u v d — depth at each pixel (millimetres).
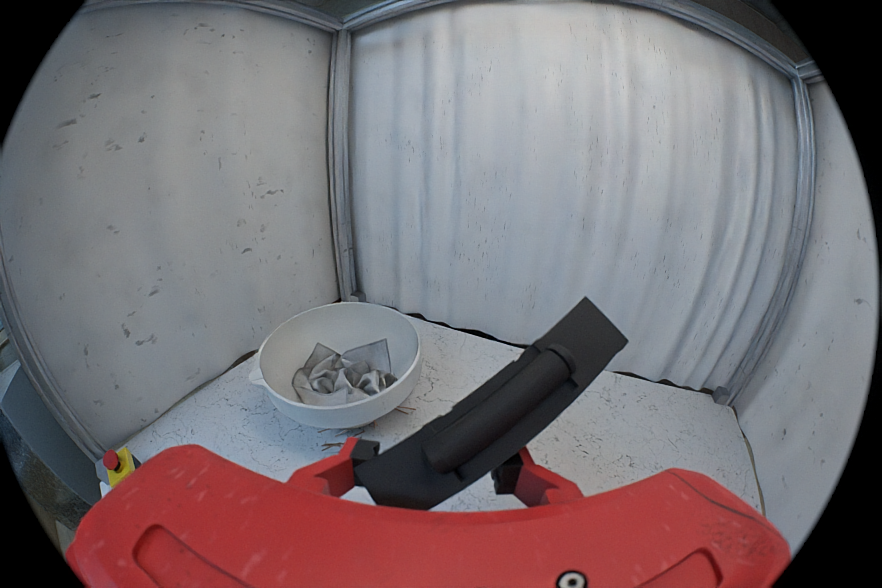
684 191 307
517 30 324
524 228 514
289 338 450
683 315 380
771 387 175
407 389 349
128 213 226
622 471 283
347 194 676
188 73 216
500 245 566
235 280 485
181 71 199
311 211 643
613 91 304
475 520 50
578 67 310
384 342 509
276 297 608
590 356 87
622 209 393
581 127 367
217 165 369
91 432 130
